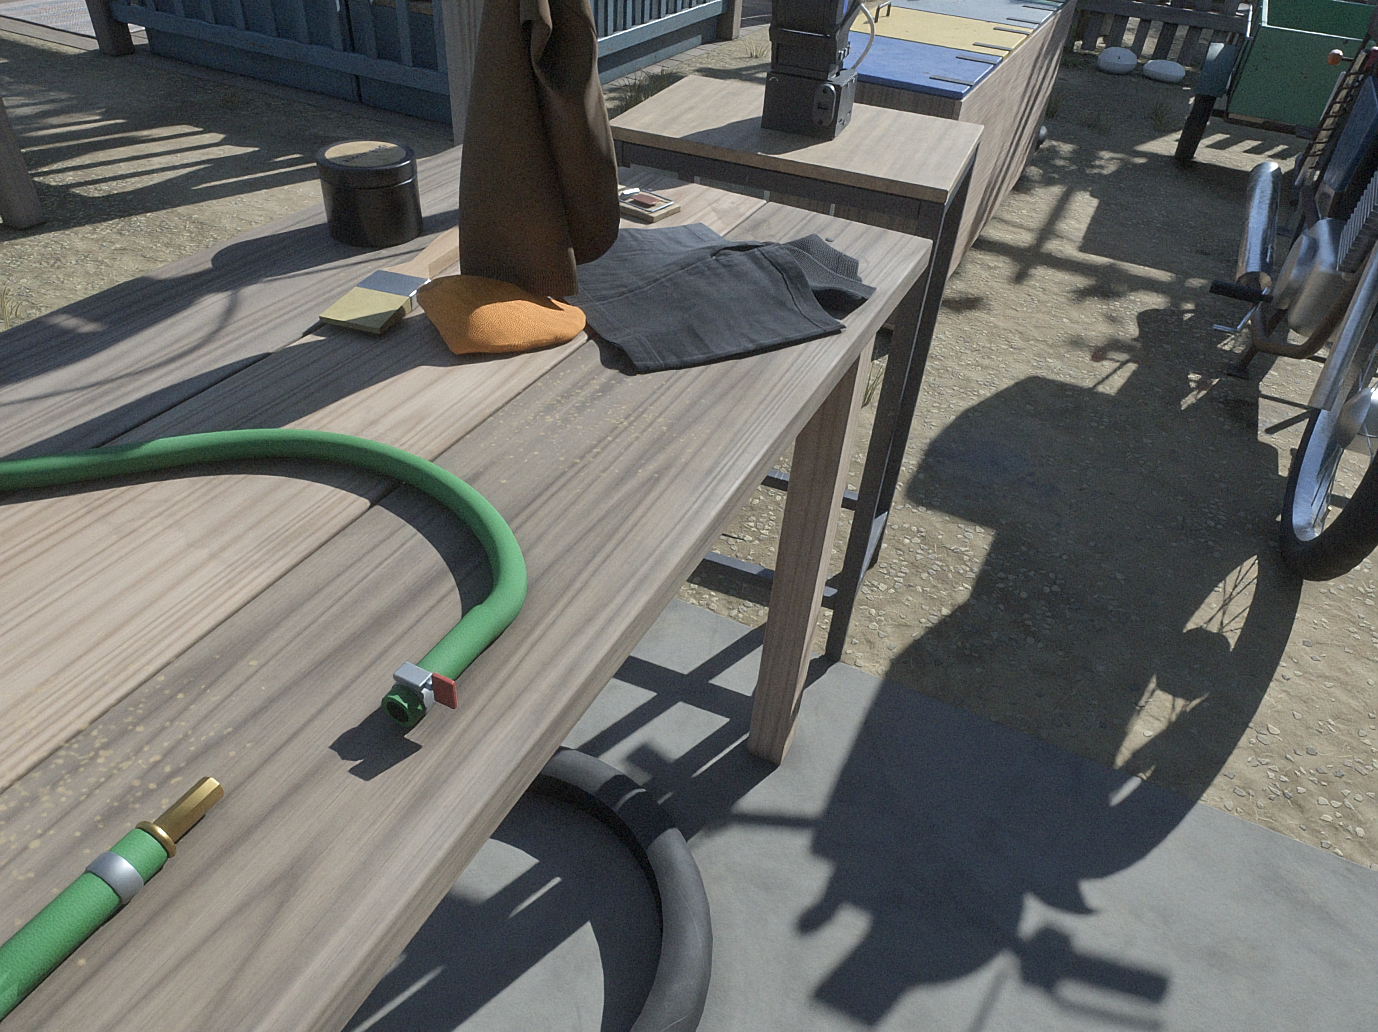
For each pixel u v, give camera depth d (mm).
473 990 1115
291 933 369
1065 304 2732
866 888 1251
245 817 407
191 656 475
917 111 2154
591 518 582
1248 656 1646
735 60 4742
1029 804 1372
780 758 1383
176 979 353
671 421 673
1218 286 2243
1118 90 4781
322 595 514
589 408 679
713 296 791
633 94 4141
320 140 3407
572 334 753
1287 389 2418
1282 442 2213
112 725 439
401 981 1118
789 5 1109
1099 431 2197
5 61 3908
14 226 2652
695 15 4681
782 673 1283
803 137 1203
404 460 586
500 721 456
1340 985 1190
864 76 2170
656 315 781
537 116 693
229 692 459
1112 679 1582
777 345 772
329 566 533
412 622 503
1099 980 1175
